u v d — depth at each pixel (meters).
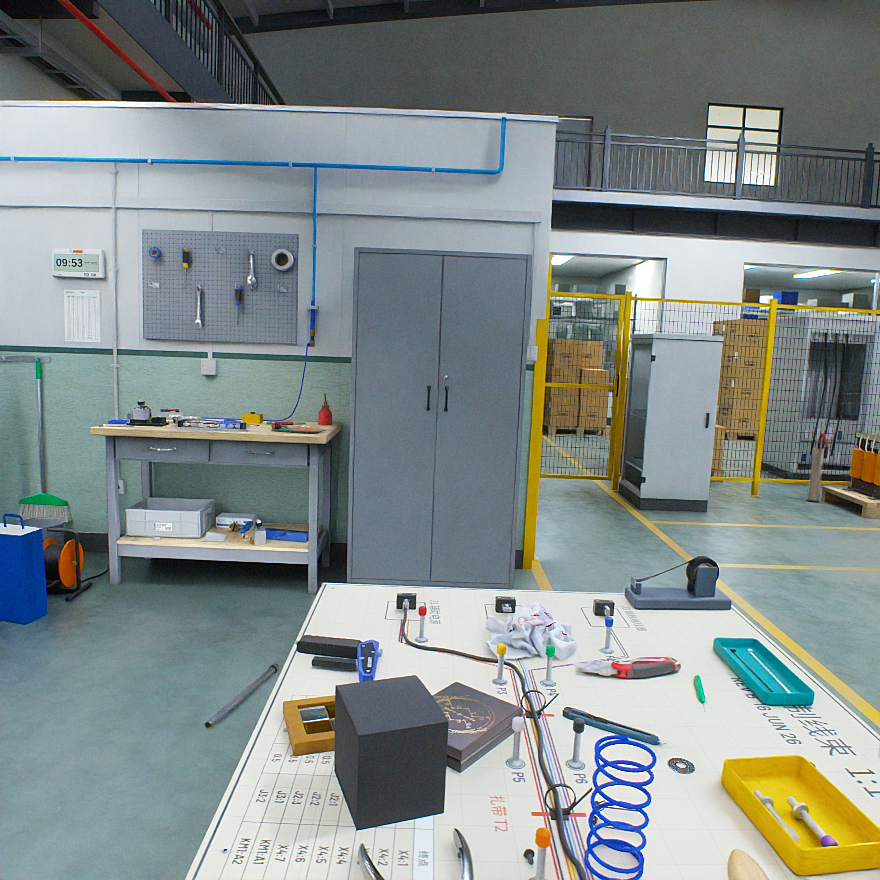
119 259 3.955
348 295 3.993
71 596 3.413
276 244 3.926
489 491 3.680
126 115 3.842
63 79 4.955
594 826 0.657
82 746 2.195
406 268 3.515
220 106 3.832
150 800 1.954
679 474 5.903
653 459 5.883
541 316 4.016
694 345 5.749
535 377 4.059
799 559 4.627
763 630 3.388
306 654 1.056
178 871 1.690
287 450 3.548
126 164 3.881
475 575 3.744
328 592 1.324
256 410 4.083
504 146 3.846
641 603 1.294
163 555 3.635
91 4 4.270
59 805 1.904
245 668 2.796
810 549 4.883
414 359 3.580
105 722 2.343
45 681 2.596
